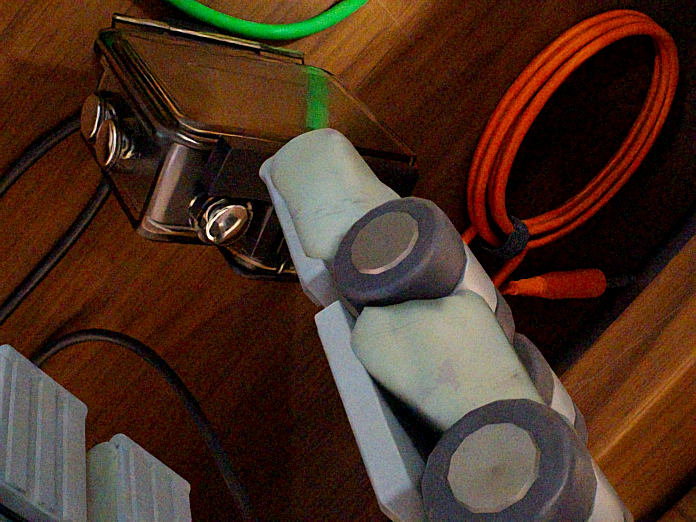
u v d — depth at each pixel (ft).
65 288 0.935
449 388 0.295
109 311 0.984
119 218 0.916
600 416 0.665
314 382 1.242
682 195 1.432
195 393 1.136
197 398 1.144
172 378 0.877
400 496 0.278
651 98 1.212
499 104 1.081
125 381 1.062
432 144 1.075
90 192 0.880
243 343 1.124
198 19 0.804
